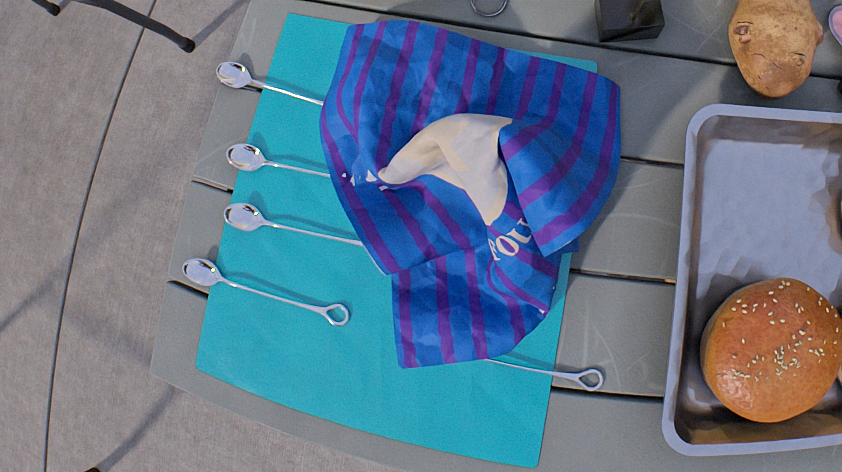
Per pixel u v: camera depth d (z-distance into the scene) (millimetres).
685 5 443
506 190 288
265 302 329
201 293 332
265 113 394
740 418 290
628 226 364
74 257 829
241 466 682
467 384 311
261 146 382
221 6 1109
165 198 911
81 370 717
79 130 959
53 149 932
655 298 341
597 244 358
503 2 439
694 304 336
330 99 374
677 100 407
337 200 366
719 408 300
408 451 287
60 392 682
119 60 1041
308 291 335
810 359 270
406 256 317
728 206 368
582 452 290
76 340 746
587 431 297
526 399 307
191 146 964
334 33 426
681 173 381
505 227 293
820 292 336
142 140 962
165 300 321
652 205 371
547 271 316
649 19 405
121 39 1065
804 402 261
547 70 407
